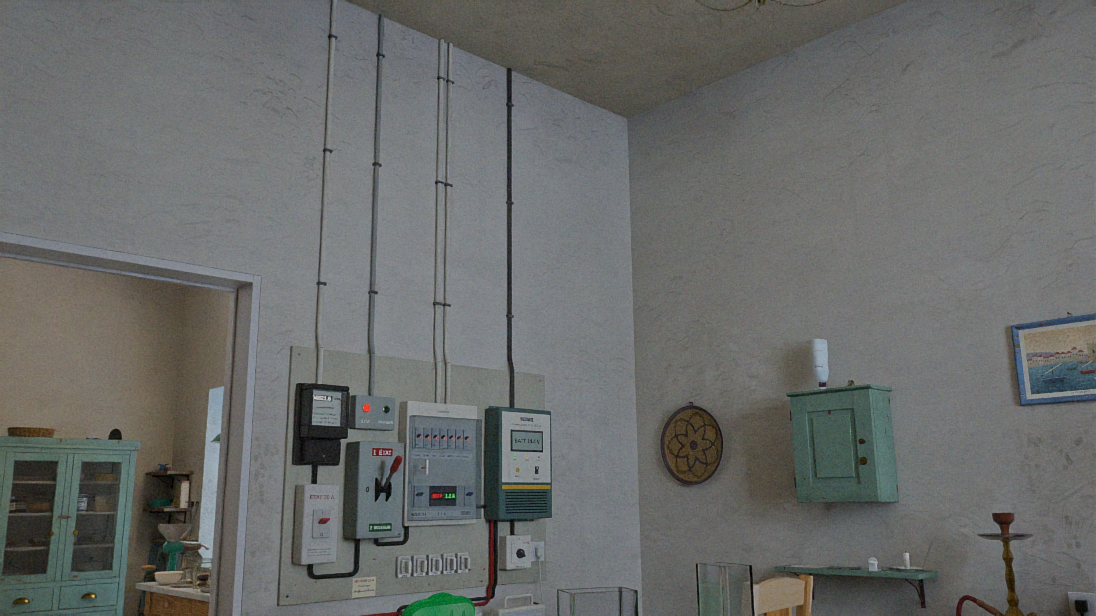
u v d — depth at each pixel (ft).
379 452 11.084
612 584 14.058
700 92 15.038
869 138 12.614
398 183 12.437
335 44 12.083
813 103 13.373
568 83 14.830
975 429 11.010
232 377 10.762
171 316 24.460
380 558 11.225
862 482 11.401
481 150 13.623
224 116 10.796
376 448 11.064
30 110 9.304
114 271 10.025
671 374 14.658
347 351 11.445
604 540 14.093
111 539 21.267
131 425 23.287
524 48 13.665
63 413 22.226
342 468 11.061
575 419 14.082
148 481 23.353
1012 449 10.665
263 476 10.404
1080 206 10.485
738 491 13.401
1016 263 10.925
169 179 10.203
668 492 14.368
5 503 19.859
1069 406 10.280
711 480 13.787
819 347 12.379
